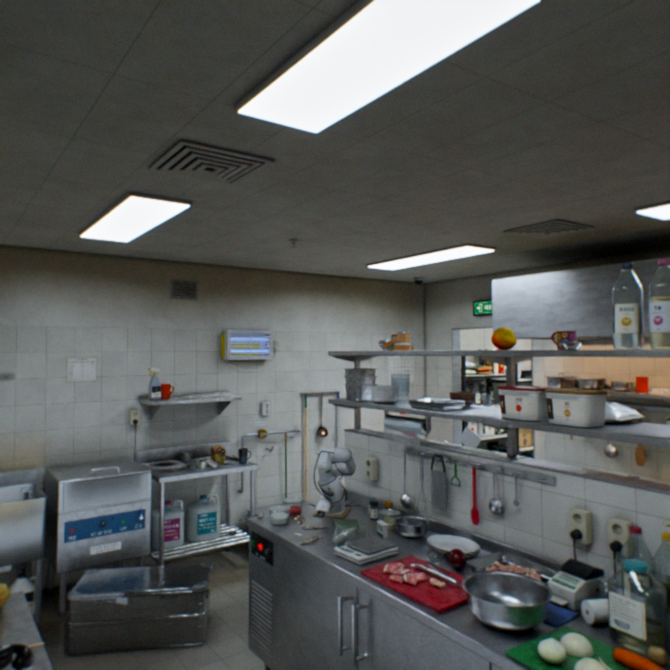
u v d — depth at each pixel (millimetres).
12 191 2906
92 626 3489
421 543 2811
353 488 3588
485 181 2734
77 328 4606
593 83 1754
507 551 2603
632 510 2165
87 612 3493
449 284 6451
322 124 1975
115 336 4768
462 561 2460
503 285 4787
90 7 1366
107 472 4242
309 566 2727
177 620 3553
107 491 4131
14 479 4284
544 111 1949
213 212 3318
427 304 6735
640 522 2142
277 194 2940
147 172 2586
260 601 3131
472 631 1942
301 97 1768
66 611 4057
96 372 4678
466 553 2581
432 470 2971
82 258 4642
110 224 3515
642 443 1998
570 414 2240
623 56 1600
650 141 2243
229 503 5233
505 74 1689
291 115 1900
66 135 2156
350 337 6142
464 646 1911
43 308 4474
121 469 4344
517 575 2134
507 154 2365
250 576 3245
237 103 1859
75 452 4576
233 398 5025
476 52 1564
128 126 2066
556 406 2293
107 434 4714
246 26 1437
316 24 1428
